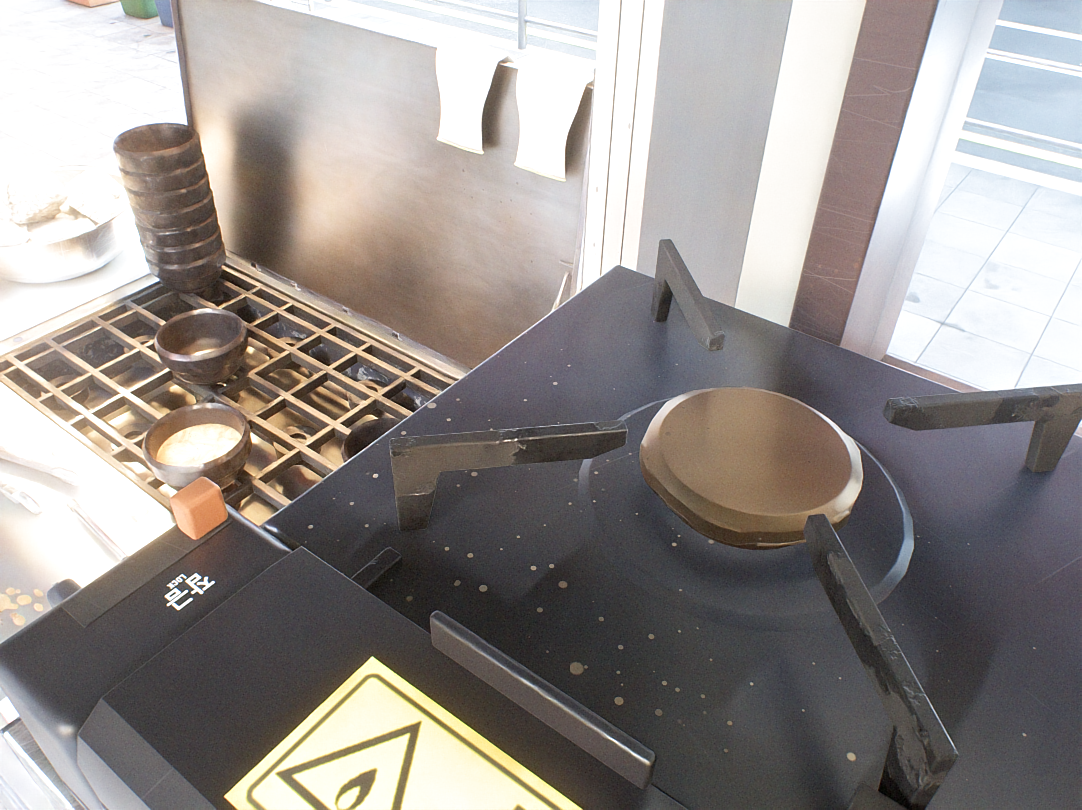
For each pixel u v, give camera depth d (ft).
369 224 4.606
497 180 3.942
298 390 4.597
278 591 0.834
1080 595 0.944
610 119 3.139
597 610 0.920
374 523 1.014
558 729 0.716
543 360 1.275
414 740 0.713
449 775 0.690
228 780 0.685
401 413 4.453
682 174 2.687
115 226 5.189
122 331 5.346
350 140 4.428
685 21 2.432
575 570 0.963
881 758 0.792
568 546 0.991
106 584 0.859
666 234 2.838
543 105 3.498
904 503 1.047
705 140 2.580
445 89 3.794
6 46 17.691
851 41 1.259
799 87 1.340
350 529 1.006
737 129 2.499
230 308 5.263
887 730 0.815
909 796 0.698
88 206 5.272
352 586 0.845
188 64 5.002
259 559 0.890
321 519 1.018
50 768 1.014
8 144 13.675
